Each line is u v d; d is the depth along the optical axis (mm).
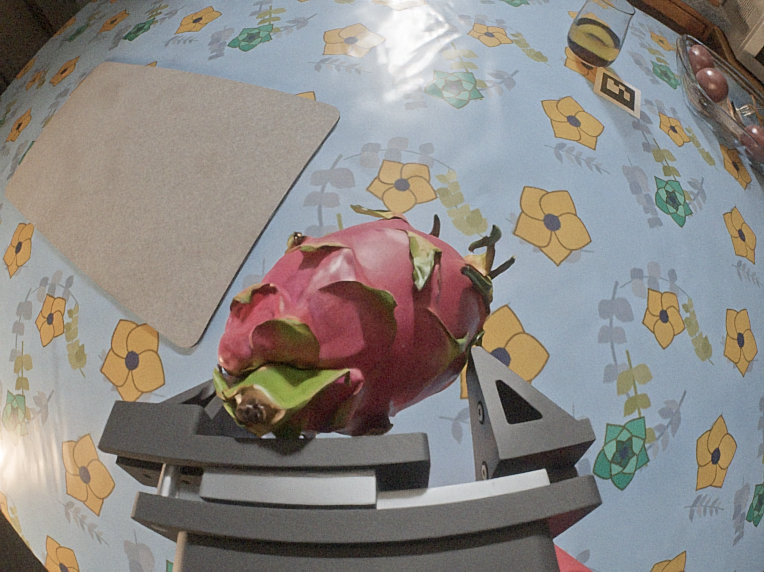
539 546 56
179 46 420
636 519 239
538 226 323
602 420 270
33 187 350
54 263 318
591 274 309
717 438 255
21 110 421
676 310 297
